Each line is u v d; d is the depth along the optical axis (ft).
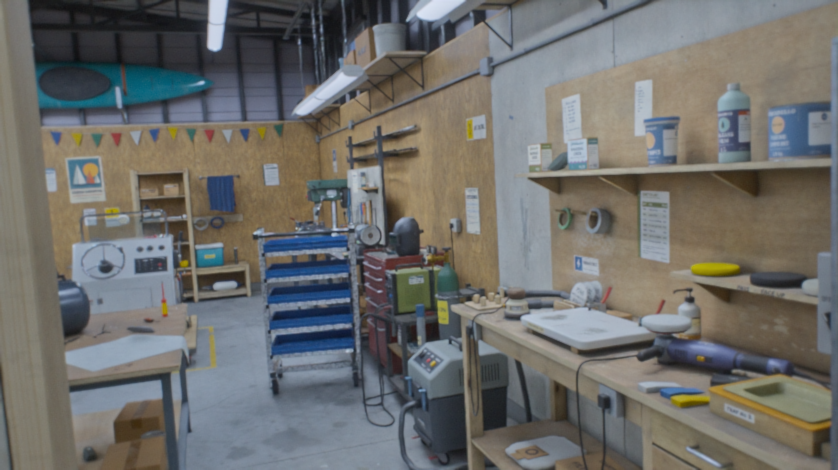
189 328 20.628
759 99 6.622
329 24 25.971
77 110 28.196
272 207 30.809
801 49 6.120
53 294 2.372
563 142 10.238
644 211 8.491
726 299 7.206
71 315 10.689
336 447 12.161
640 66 8.334
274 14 25.361
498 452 9.810
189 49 29.467
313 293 15.243
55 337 2.347
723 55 7.022
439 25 15.157
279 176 30.814
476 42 13.196
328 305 20.531
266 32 25.240
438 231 16.272
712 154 7.289
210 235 30.001
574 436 10.240
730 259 7.164
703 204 7.483
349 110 24.544
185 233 29.648
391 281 14.101
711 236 7.405
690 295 7.388
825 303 4.157
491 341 9.268
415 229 15.447
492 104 12.717
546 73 10.684
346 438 12.560
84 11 27.731
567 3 9.927
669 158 7.393
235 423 13.685
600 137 9.287
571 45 9.917
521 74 11.498
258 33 25.158
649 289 8.528
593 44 9.375
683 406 5.504
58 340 2.388
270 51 30.603
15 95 2.101
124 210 28.768
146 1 26.726
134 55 28.762
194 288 28.412
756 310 6.879
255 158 30.405
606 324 7.768
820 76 5.958
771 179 6.562
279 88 30.572
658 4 8.022
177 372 17.757
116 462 9.230
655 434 5.899
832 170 3.750
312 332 16.583
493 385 11.198
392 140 19.458
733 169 6.180
